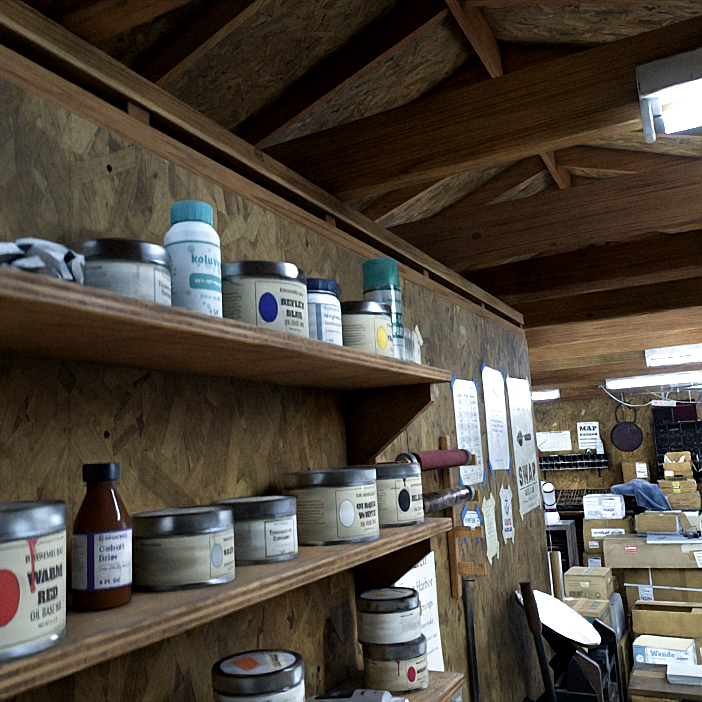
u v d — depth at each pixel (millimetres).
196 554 630
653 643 4076
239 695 699
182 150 901
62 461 670
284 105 2944
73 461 681
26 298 434
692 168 1573
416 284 1613
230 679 704
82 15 743
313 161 1321
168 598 590
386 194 4053
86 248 585
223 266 767
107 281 582
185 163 903
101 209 755
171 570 622
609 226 1644
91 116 766
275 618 948
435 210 4503
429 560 1461
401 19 2723
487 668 1712
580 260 2263
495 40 3093
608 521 5576
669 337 3788
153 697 736
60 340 574
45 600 452
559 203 1705
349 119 3268
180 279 692
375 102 3227
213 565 639
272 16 2530
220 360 743
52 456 660
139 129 833
